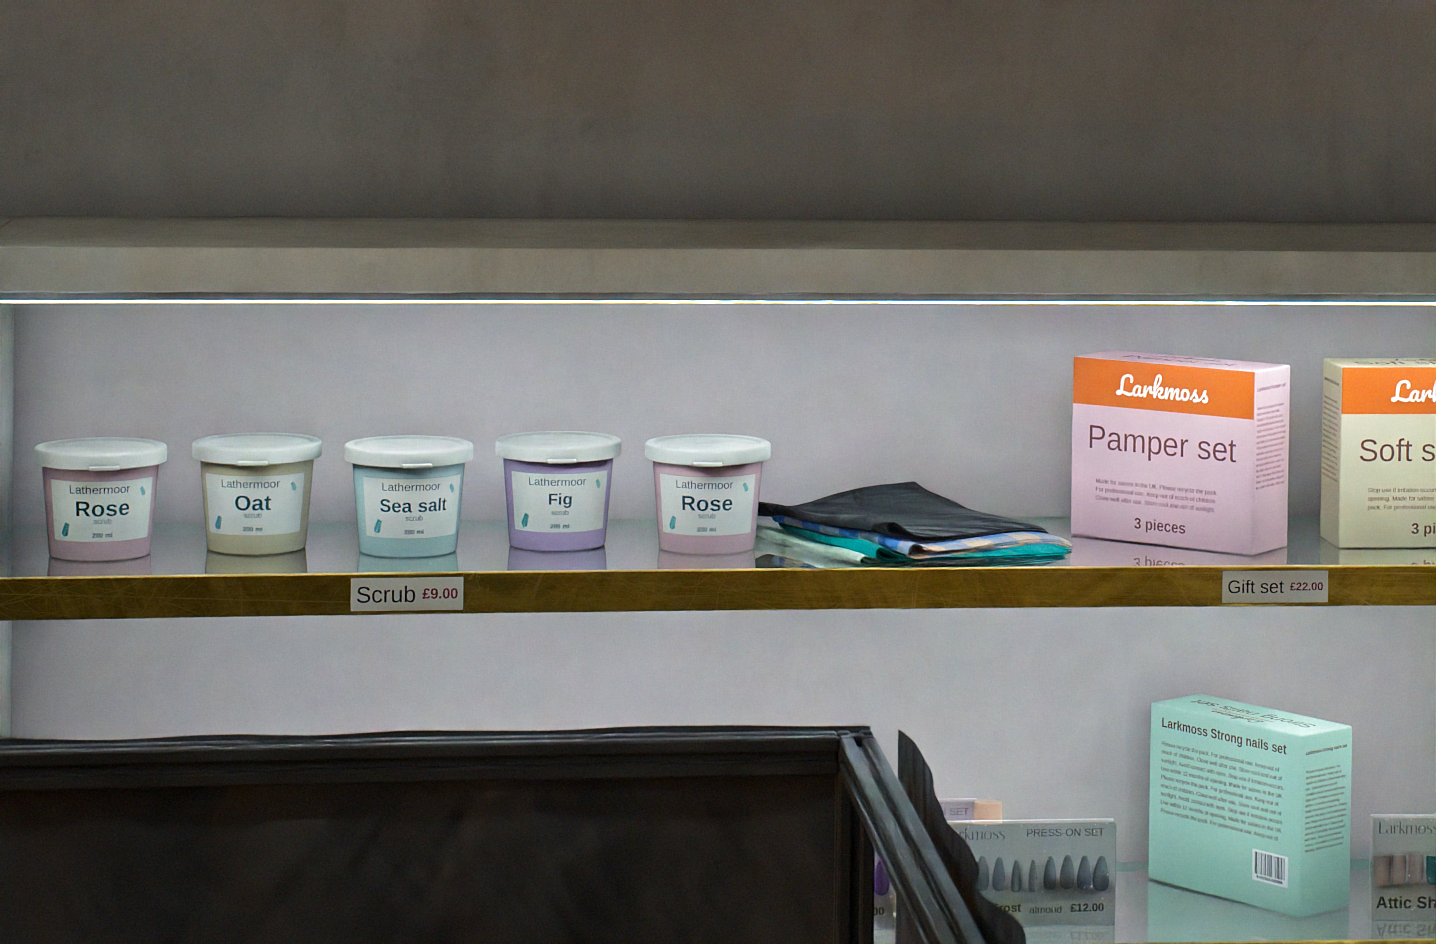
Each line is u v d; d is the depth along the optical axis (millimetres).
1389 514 2839
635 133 2919
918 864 1849
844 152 2941
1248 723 2858
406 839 2115
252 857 2104
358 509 2745
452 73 2899
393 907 2115
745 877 2141
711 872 2140
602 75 2914
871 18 2938
